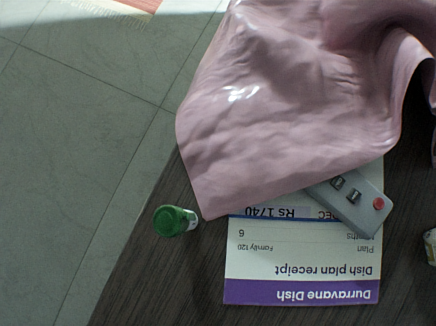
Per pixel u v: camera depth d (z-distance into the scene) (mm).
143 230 292
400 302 276
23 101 974
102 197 914
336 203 276
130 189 918
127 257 287
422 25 287
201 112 301
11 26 1035
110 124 956
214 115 295
